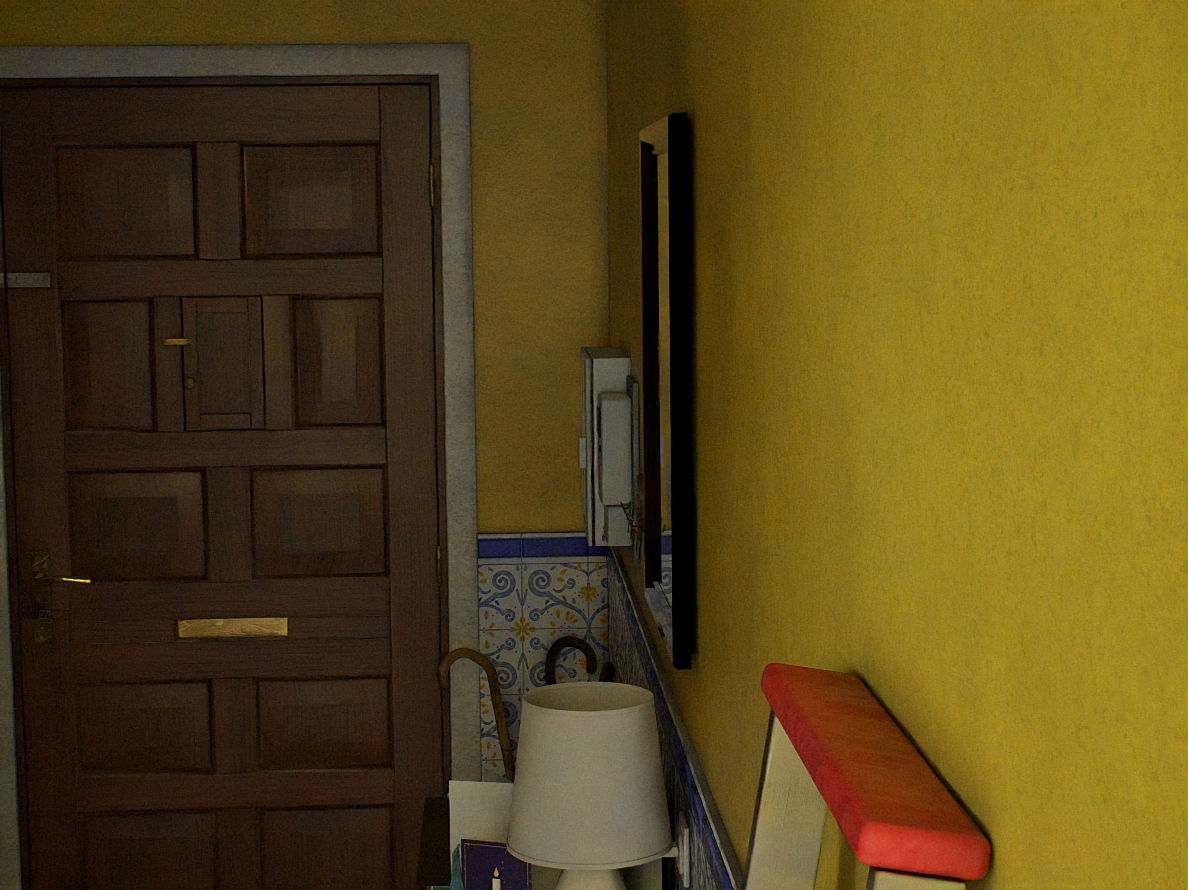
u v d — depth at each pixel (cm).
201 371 468.0
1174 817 82.1
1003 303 108.1
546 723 271.7
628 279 402.5
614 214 444.4
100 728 475.3
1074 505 95.5
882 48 140.0
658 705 321.1
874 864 111.4
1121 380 88.0
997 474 110.0
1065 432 96.8
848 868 159.1
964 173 116.5
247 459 470.0
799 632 182.8
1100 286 90.8
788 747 150.4
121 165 462.2
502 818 323.0
